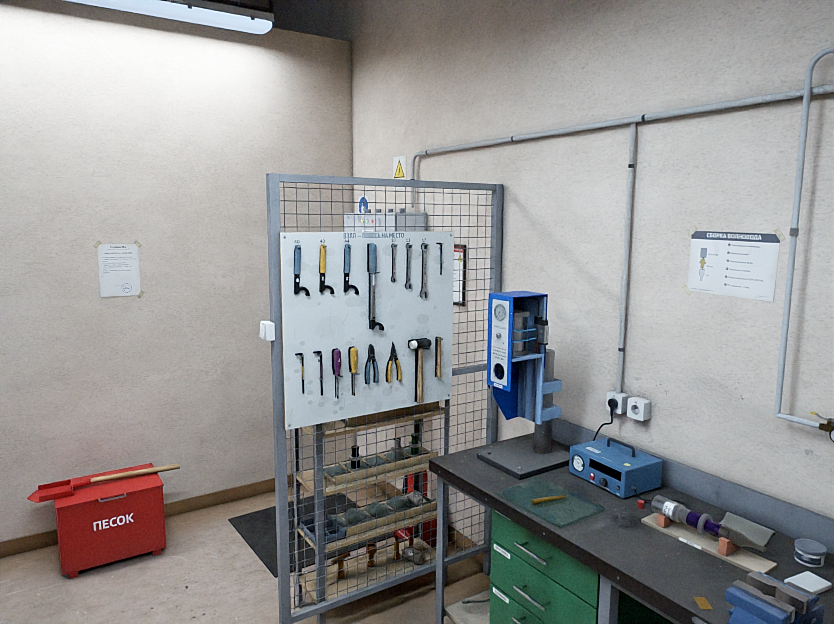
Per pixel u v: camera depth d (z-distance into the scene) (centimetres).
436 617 260.0
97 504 315.4
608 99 237.2
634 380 236.9
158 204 353.3
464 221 318.8
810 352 183.0
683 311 217.1
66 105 322.6
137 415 361.3
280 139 387.8
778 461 193.3
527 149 276.2
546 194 268.5
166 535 356.1
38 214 321.8
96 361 345.7
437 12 324.8
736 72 195.1
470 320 320.9
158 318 361.0
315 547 260.9
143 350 358.7
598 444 237.1
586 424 259.1
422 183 265.7
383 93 377.0
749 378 199.1
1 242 314.5
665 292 222.6
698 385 214.4
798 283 184.3
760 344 195.2
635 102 227.2
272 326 234.3
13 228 316.6
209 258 372.8
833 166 174.2
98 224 337.7
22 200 317.2
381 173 386.3
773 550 181.9
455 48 314.3
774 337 191.4
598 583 182.8
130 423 359.8
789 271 181.2
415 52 344.7
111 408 353.1
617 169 236.1
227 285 380.9
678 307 218.6
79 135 327.5
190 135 358.1
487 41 293.3
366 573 294.5
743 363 200.3
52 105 319.2
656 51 218.3
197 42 353.9
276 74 381.3
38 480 337.2
